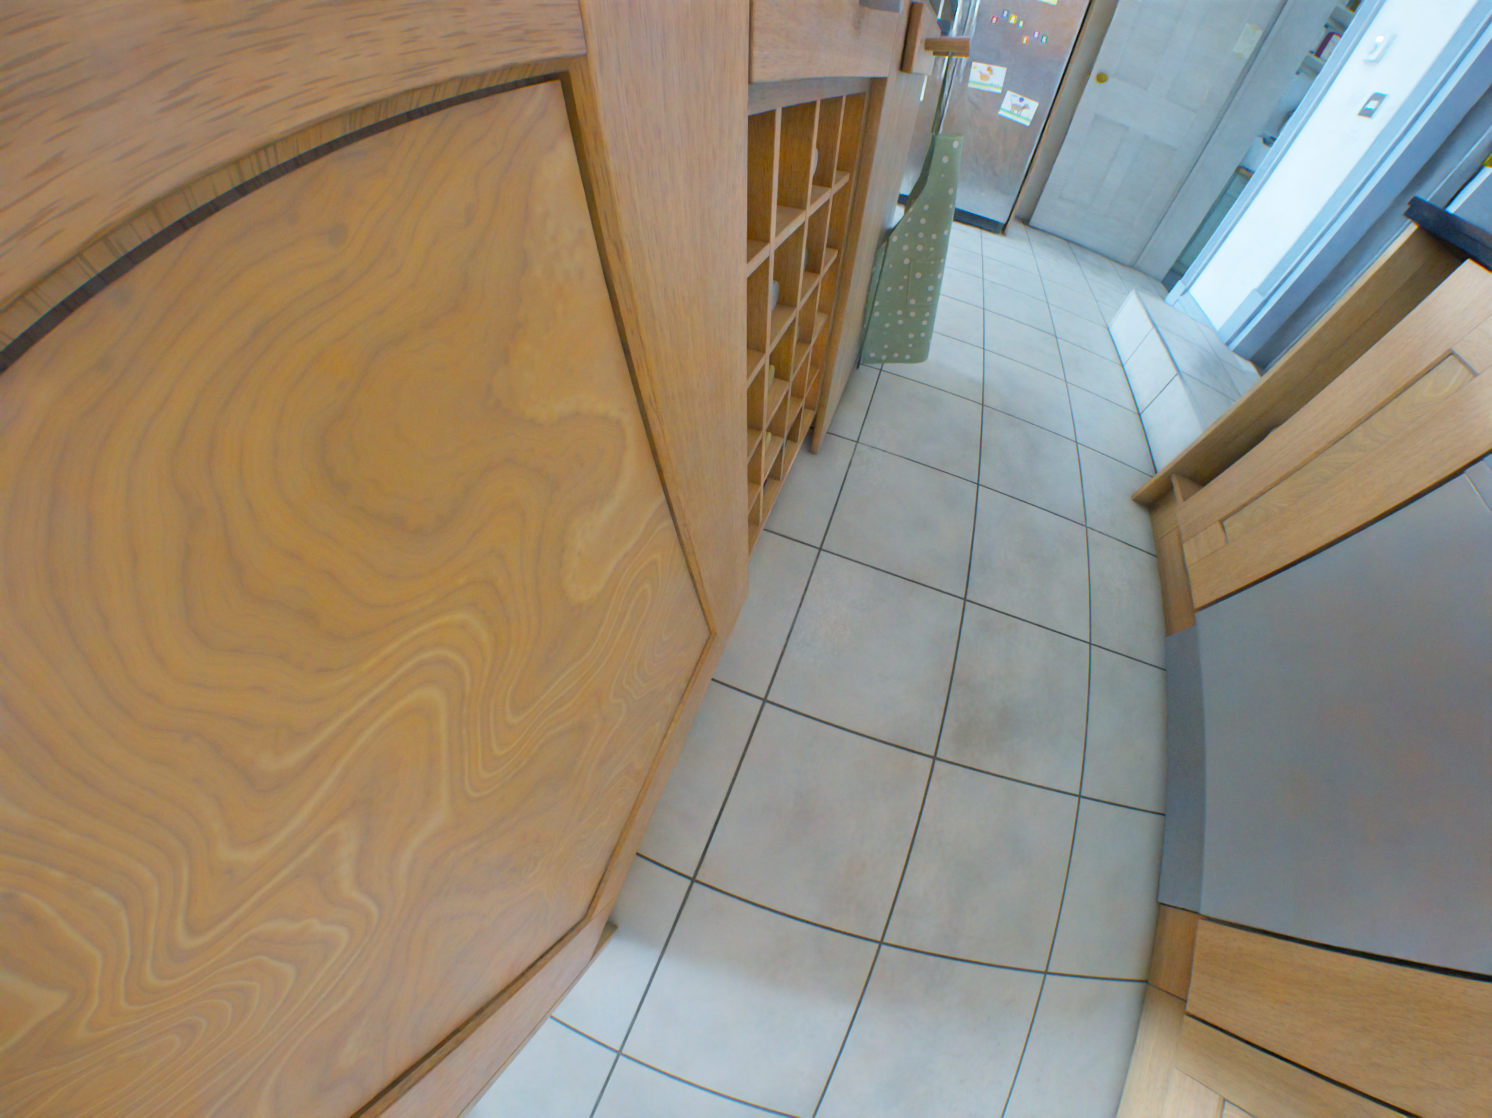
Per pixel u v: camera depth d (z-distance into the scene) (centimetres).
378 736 8.8
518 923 19.3
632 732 32.4
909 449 101.9
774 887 54.9
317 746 6.9
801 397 69.8
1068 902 51.7
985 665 74.8
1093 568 86.7
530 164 7.8
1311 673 37.4
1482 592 16.8
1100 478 101.8
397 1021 9.3
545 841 21.1
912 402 111.3
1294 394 54.1
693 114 11.3
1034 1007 42.7
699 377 21.4
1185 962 38.2
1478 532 18.0
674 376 18.7
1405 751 21.2
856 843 58.8
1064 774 63.7
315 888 6.6
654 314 15.1
